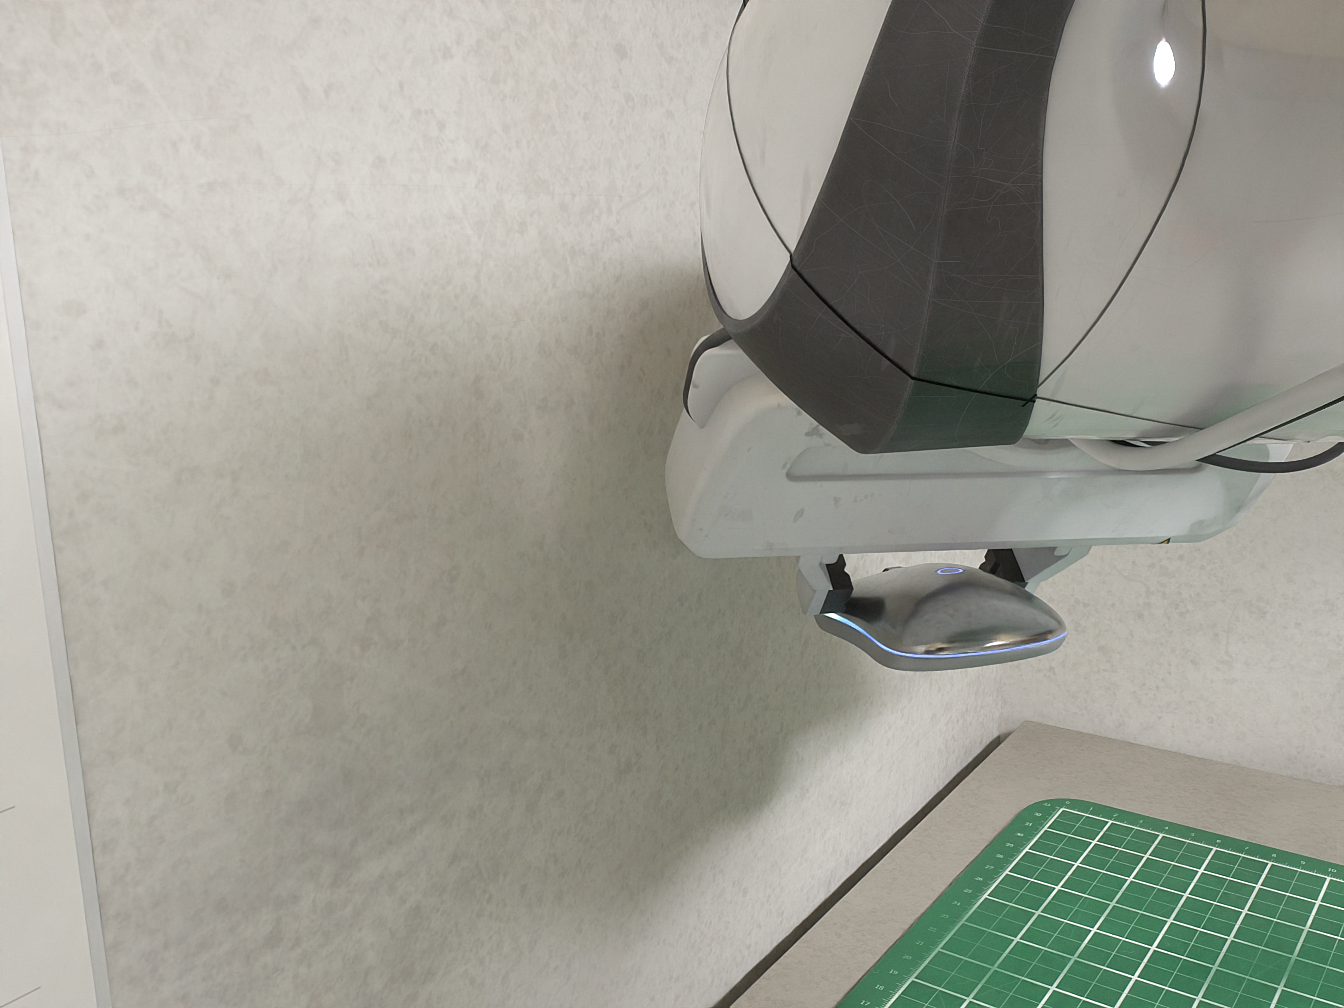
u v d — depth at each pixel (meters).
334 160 0.343
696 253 0.485
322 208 0.342
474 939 0.429
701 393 0.383
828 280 0.201
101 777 0.309
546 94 0.407
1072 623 0.784
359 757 0.376
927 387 0.206
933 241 0.188
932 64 0.177
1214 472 0.431
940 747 0.747
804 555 0.442
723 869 0.558
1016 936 0.571
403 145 0.362
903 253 0.191
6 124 0.272
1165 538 0.456
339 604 0.363
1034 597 0.439
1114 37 0.174
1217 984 0.533
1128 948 0.560
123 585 0.308
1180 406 0.222
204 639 0.328
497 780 0.428
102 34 0.287
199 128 0.309
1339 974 0.538
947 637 0.417
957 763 0.772
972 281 0.192
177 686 0.323
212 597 0.328
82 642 0.301
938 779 0.750
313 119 0.336
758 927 0.591
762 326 0.219
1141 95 0.183
